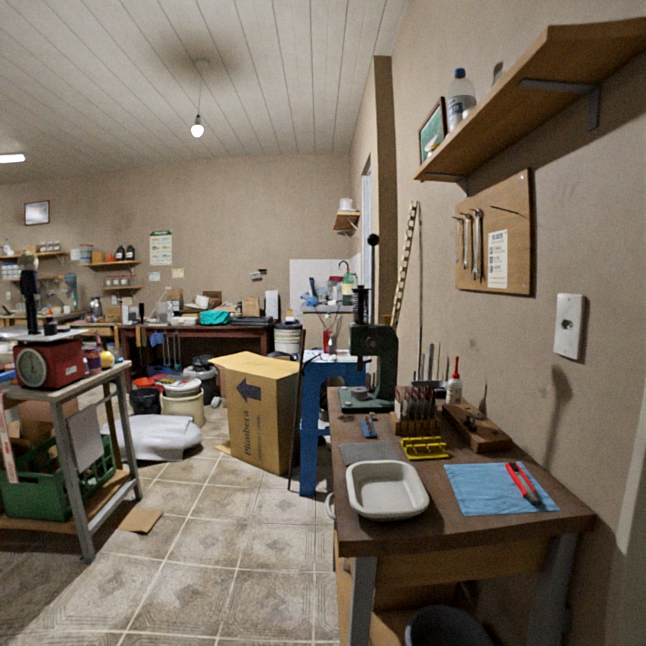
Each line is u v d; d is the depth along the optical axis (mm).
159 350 4221
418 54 1373
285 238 4035
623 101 425
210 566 1288
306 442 1834
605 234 472
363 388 1085
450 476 626
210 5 1465
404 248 1612
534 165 653
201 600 1103
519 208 718
